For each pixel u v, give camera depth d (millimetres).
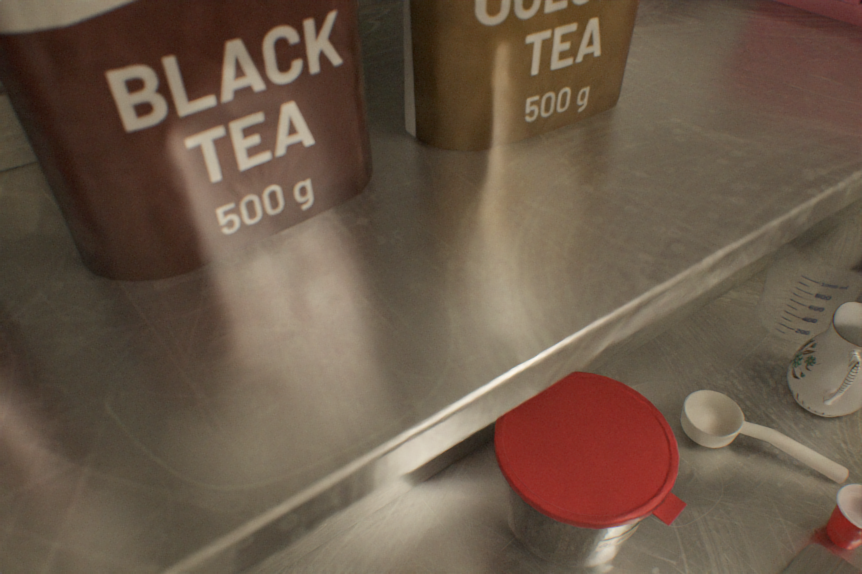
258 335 236
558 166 323
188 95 223
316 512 198
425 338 236
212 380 221
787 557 677
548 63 320
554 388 683
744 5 491
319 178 280
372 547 679
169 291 253
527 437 638
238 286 255
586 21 319
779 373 860
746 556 677
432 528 695
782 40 443
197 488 191
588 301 252
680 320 925
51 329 237
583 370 824
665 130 350
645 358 877
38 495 189
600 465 616
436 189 306
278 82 243
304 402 214
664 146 338
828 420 805
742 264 294
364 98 289
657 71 404
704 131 350
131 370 223
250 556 190
